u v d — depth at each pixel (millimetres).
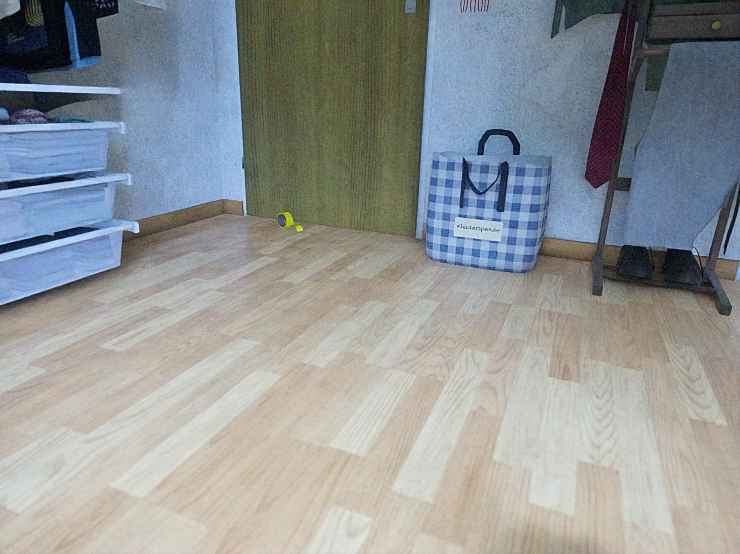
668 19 1425
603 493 778
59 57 1278
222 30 2284
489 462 837
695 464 848
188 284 1588
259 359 1145
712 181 1416
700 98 1377
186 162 2285
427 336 1283
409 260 1898
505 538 691
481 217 1761
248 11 2186
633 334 1331
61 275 1421
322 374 1091
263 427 909
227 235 2165
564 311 1467
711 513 745
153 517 708
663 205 1479
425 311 1437
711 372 1149
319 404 983
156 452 837
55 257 1396
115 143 1924
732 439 915
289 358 1154
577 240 1956
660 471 829
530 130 1905
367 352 1192
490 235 1761
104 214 1508
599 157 1672
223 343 1215
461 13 1878
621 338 1305
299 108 2228
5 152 1215
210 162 2433
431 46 1948
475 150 2005
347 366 1127
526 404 1004
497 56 1873
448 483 788
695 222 1460
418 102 2017
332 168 2252
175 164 2225
